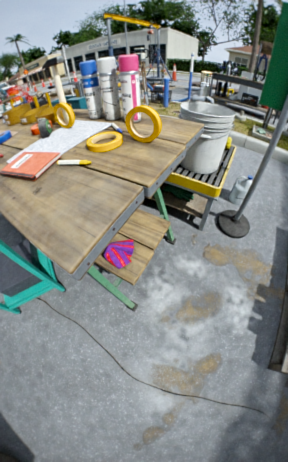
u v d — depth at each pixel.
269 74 0.515
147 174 0.371
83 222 0.288
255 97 3.010
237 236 1.206
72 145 0.473
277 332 0.792
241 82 2.837
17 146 0.534
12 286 0.731
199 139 0.806
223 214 1.322
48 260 0.962
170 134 0.511
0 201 0.330
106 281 0.683
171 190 1.315
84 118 0.663
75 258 0.245
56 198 0.328
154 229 0.907
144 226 0.919
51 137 0.536
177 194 1.283
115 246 0.778
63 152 0.452
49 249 0.253
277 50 0.417
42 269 0.905
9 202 0.326
